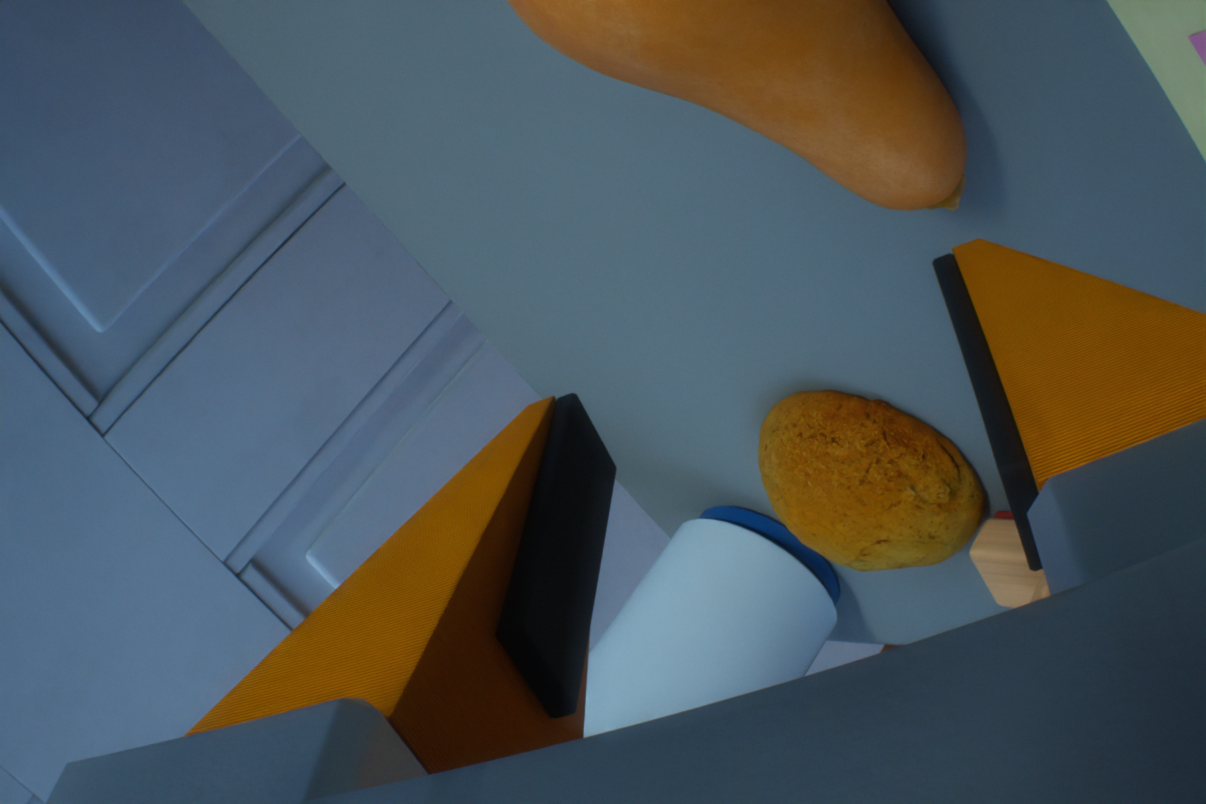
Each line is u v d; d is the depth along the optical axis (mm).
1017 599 363
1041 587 340
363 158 440
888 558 380
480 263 447
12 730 536
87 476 567
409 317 682
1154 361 65
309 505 652
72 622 560
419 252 468
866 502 367
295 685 76
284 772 61
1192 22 208
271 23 407
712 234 357
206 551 607
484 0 336
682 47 218
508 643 83
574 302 429
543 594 88
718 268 367
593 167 366
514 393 729
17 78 542
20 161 545
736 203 340
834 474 369
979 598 416
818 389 383
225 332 614
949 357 334
